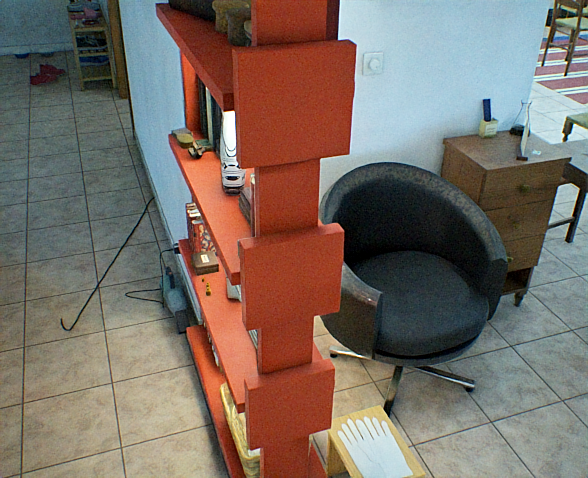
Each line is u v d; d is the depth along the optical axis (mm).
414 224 2596
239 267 1531
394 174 2499
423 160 2744
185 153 2093
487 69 2620
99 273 3173
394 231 2617
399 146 2662
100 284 3094
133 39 3582
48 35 6450
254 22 1241
